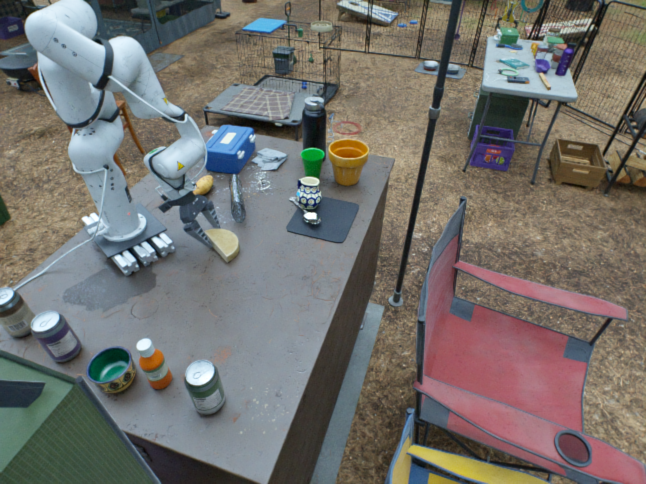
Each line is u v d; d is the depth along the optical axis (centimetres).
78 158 100.9
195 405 83.4
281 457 88.7
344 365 165.2
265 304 108.2
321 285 113.4
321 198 136.1
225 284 113.2
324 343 108.5
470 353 168.5
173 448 81.1
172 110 97.8
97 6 448.6
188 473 93.4
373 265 187.2
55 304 107.4
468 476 129.2
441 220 290.7
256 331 101.9
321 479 165.9
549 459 116.2
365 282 171.0
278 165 157.0
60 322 89.4
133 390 90.0
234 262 119.6
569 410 152.0
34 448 33.6
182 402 88.1
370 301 235.3
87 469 40.5
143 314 105.3
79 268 117.1
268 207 139.2
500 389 160.2
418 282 246.6
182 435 83.0
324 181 151.2
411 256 263.2
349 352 172.2
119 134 110.2
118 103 320.6
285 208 138.9
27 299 108.5
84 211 293.2
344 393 193.3
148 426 84.3
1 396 33.9
